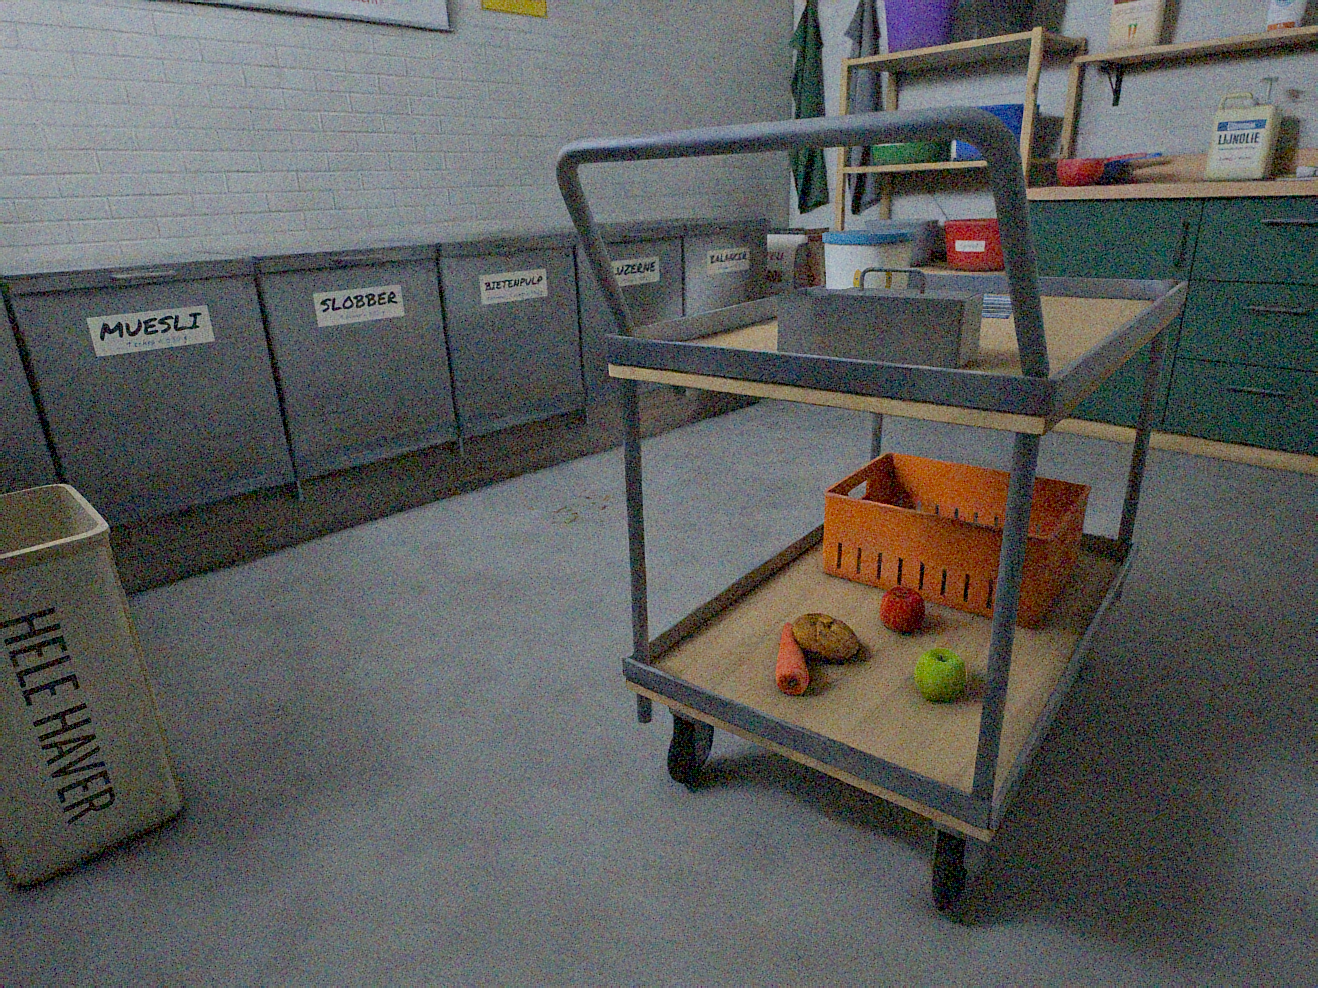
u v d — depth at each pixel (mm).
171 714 1615
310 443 2326
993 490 1643
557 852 1242
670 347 1034
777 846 1238
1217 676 1616
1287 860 1181
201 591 2128
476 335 2621
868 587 1543
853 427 3356
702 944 1082
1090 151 3350
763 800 1332
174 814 1325
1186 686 1588
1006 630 885
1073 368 817
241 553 2300
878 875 1180
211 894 1189
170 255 2276
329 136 2724
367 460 2454
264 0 2495
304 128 2665
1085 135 3348
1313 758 1382
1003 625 884
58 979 1065
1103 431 3086
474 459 2769
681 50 3683
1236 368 2692
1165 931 1077
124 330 1952
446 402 2600
